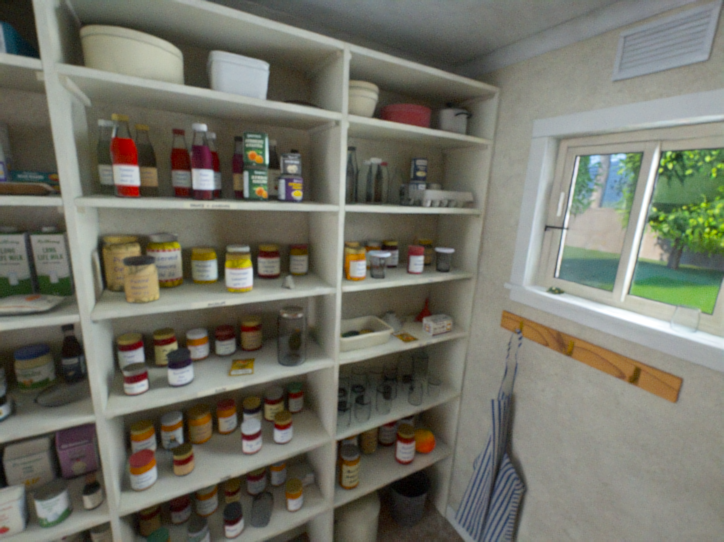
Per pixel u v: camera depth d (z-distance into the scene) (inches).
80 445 44.18
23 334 41.74
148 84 33.21
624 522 44.74
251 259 53.54
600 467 46.90
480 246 62.01
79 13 36.32
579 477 49.54
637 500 43.25
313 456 63.38
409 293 71.50
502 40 51.17
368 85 47.55
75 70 30.44
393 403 64.48
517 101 54.07
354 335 59.35
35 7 28.41
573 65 46.37
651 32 38.56
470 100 60.43
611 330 43.96
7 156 35.95
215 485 55.32
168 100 38.17
